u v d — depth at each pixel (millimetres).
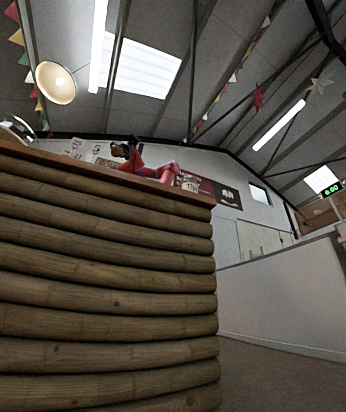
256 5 1995
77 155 723
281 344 1002
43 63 982
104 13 1578
